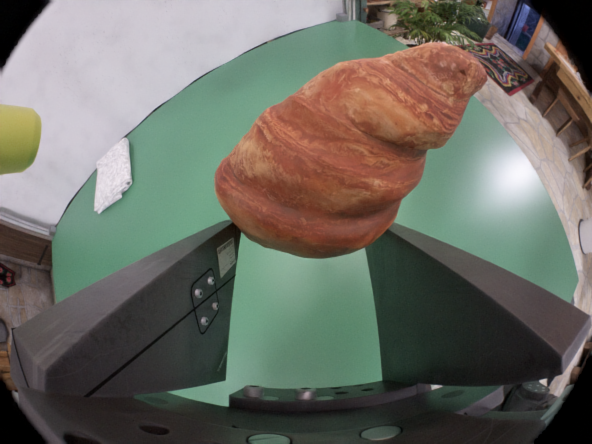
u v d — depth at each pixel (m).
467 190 0.266
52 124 0.257
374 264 0.085
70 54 0.169
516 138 0.902
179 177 0.369
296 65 0.403
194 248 0.057
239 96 0.402
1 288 0.577
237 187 0.057
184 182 0.363
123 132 0.456
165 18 0.264
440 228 0.262
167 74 0.396
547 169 0.775
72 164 0.389
